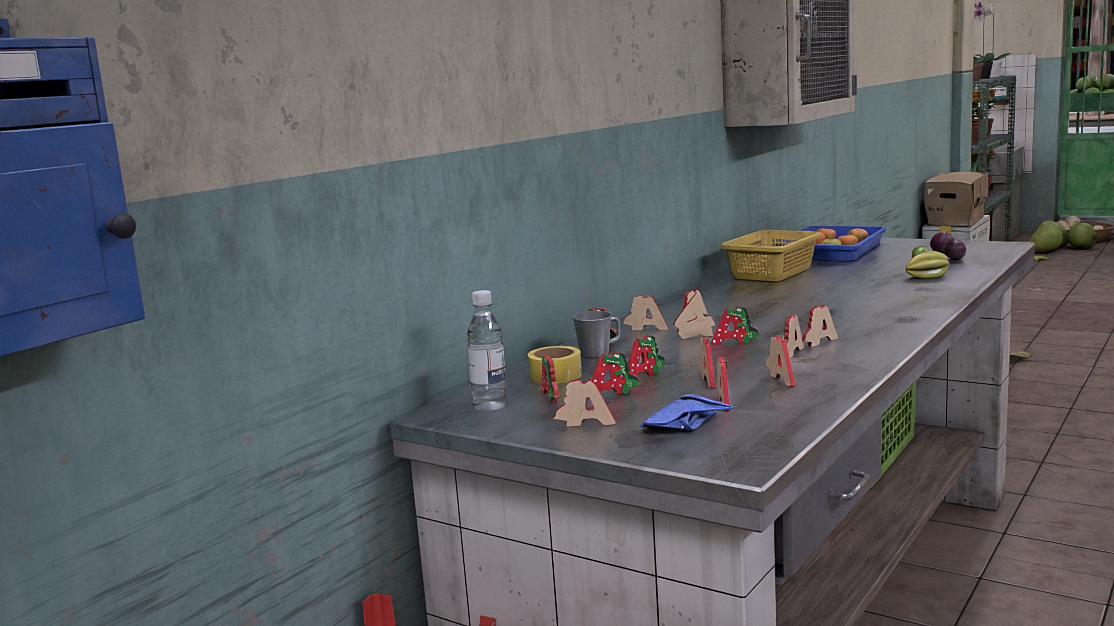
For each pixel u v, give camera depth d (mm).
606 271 2430
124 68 1372
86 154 1177
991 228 7653
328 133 1679
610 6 2357
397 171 1819
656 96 2565
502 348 1829
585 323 2095
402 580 1912
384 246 1806
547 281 2230
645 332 2298
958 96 4923
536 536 1734
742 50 2814
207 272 1505
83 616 1383
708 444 1597
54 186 1148
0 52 1101
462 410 1846
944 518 3067
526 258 2160
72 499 1357
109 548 1407
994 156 7043
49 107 1150
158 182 1427
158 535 1470
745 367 1983
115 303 1221
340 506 1765
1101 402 3940
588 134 2321
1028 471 3358
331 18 1666
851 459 1812
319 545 1731
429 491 1859
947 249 2824
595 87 2331
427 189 1888
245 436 1585
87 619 1388
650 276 2609
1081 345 4685
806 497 1636
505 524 1769
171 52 1429
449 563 1873
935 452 2923
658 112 2579
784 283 2695
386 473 1854
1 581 1287
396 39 1792
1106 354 4526
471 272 2012
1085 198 7347
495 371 1820
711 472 1487
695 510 1489
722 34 2836
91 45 1185
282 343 1632
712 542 1533
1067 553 2808
